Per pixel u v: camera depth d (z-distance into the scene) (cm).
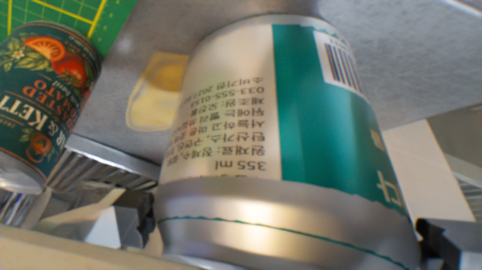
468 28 10.4
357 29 11.7
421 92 13.3
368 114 8.1
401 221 6.2
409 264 6.0
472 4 9.9
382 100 14.3
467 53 11.2
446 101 13.3
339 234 5.8
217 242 6.8
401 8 10.5
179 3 13.0
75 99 14.6
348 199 6.1
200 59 11.9
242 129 8.0
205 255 6.8
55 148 13.2
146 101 20.3
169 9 13.4
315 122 7.5
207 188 7.4
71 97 14.2
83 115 25.1
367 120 7.9
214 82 10.0
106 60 17.9
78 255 5.5
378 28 11.4
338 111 7.7
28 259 5.6
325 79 8.5
